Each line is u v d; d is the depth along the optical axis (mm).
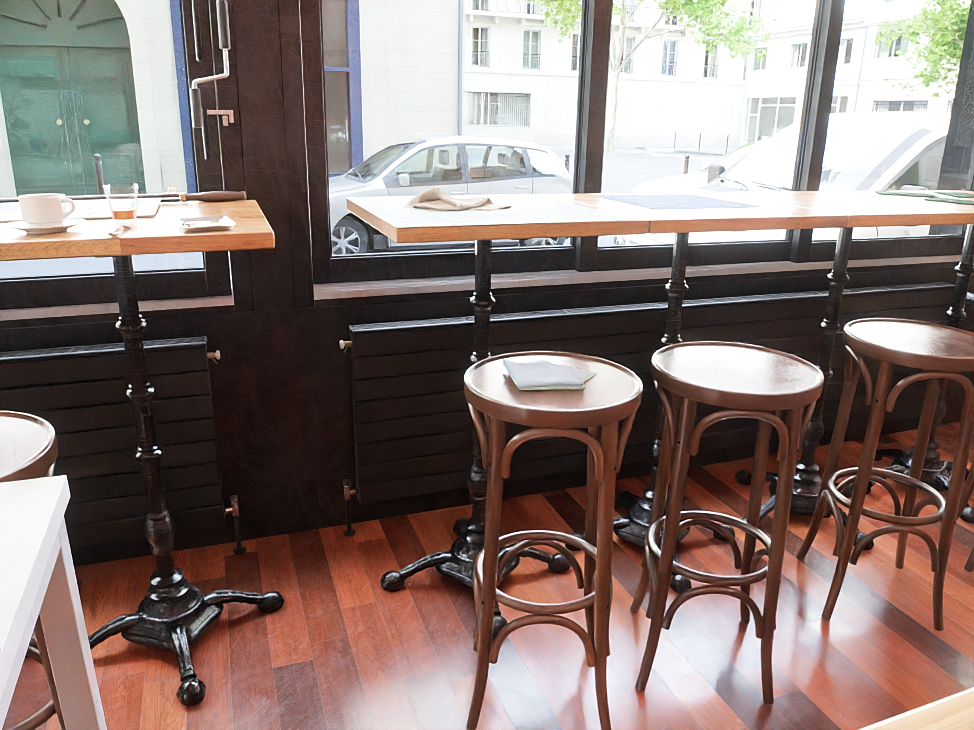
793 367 1706
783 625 2064
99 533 2167
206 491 2243
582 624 2060
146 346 2060
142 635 1870
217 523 2286
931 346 1896
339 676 1847
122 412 2087
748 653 1952
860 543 2017
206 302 2174
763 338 2822
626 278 2647
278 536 2463
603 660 1642
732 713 1748
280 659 1900
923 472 2786
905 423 3398
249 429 2326
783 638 2011
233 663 1880
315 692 1792
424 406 2411
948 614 2113
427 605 2129
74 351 2011
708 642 1993
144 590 2160
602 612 1605
